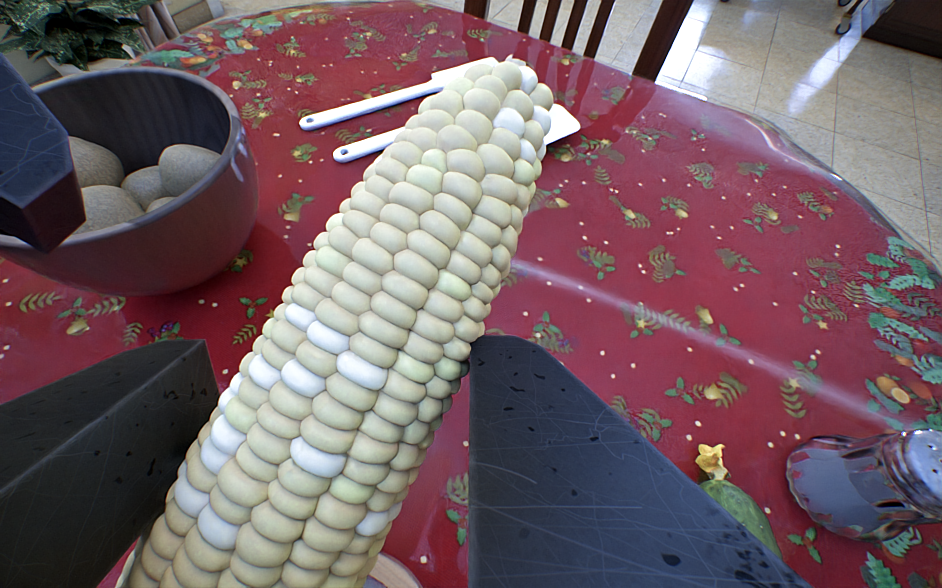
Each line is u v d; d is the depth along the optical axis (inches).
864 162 65.92
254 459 2.83
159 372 3.16
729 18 90.12
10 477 2.18
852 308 13.81
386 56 20.37
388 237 2.93
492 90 3.30
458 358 3.22
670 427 11.34
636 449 2.24
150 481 3.04
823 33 88.86
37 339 11.65
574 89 19.77
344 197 15.20
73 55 51.45
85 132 12.11
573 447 2.27
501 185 3.14
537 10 87.06
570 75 20.39
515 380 2.91
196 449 3.26
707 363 12.44
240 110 17.52
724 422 11.50
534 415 2.54
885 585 9.61
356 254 2.94
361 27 21.46
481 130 3.16
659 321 13.12
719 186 16.68
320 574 2.96
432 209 3.06
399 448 3.17
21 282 12.58
